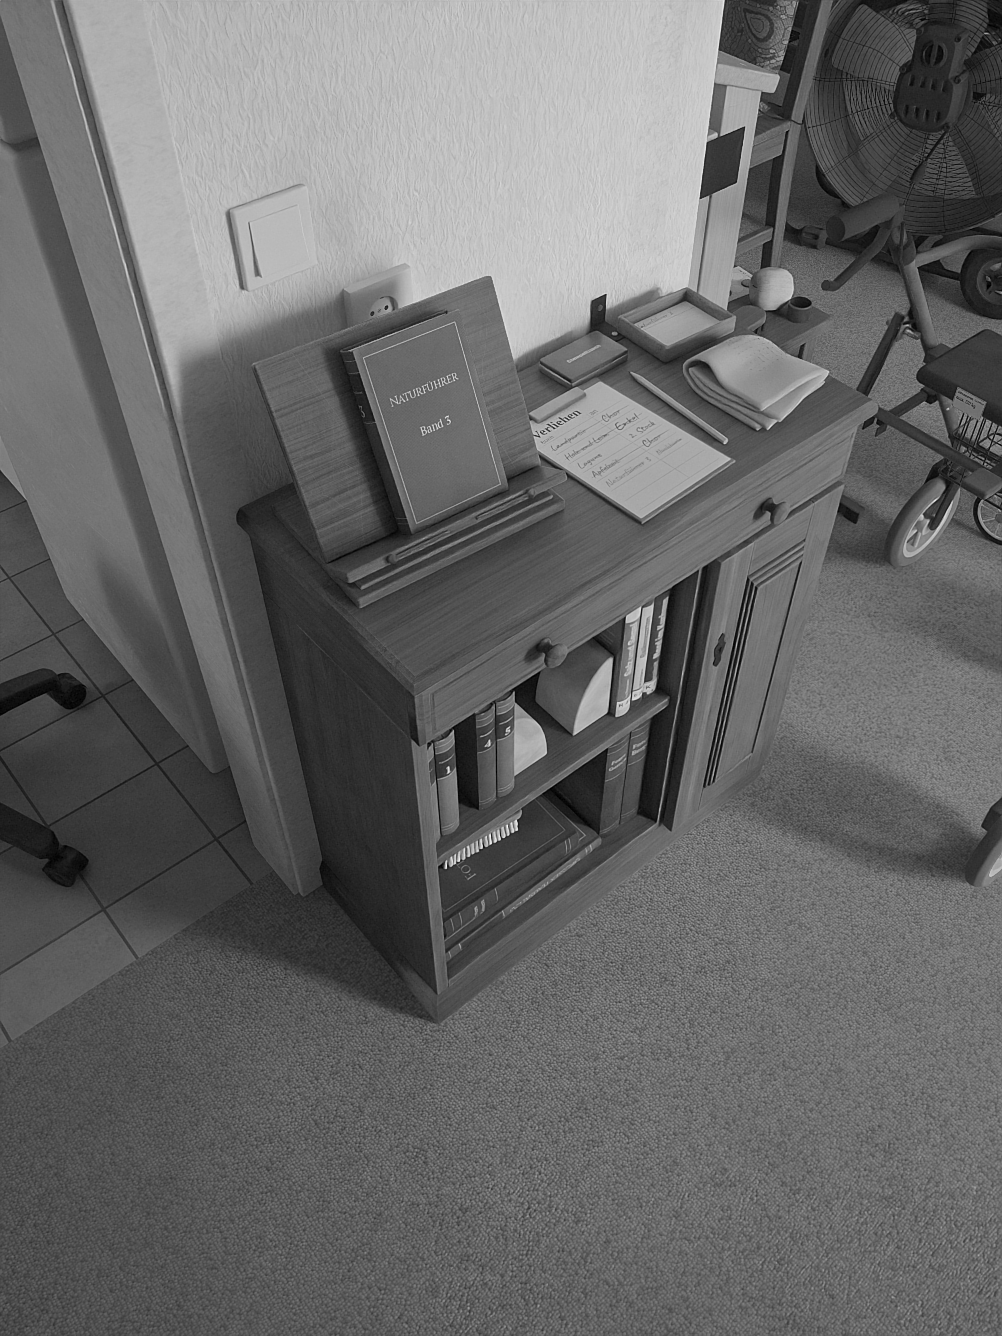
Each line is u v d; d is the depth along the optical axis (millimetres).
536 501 1230
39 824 1792
